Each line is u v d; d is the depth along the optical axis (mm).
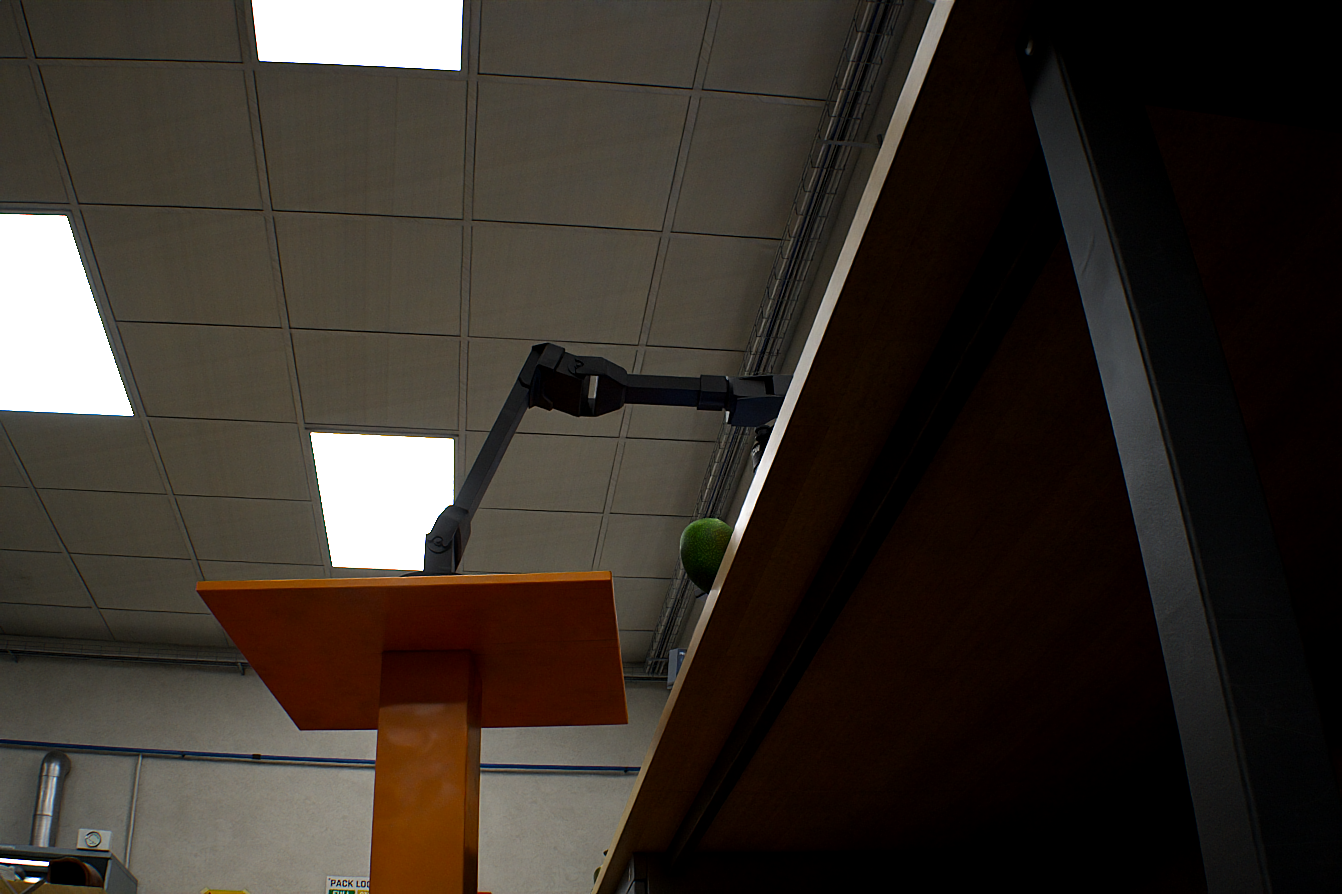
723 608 1288
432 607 1396
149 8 3238
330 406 4860
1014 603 1305
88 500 5396
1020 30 681
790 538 1167
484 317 4438
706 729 1585
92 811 6183
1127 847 1795
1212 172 777
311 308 4356
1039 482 1098
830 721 1577
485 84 3545
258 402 4819
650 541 5855
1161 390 530
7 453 5054
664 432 5094
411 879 1358
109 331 4386
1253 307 896
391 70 3466
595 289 4332
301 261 4147
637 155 3806
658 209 4009
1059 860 2010
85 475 5221
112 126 3588
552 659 1526
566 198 3952
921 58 716
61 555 5819
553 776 6642
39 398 4714
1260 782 445
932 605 1301
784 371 4691
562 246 4142
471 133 3699
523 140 3736
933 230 820
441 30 3359
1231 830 450
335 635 1453
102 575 6002
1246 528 501
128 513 5501
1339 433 1046
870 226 816
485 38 3404
